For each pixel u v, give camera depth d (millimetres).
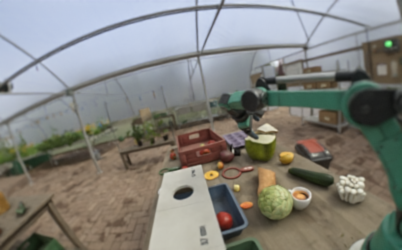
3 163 3387
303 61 3084
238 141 978
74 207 1638
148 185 2095
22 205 538
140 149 2797
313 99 196
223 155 761
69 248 739
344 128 2313
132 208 1585
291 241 271
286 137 2737
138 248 1009
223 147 827
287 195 332
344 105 137
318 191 394
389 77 1225
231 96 344
